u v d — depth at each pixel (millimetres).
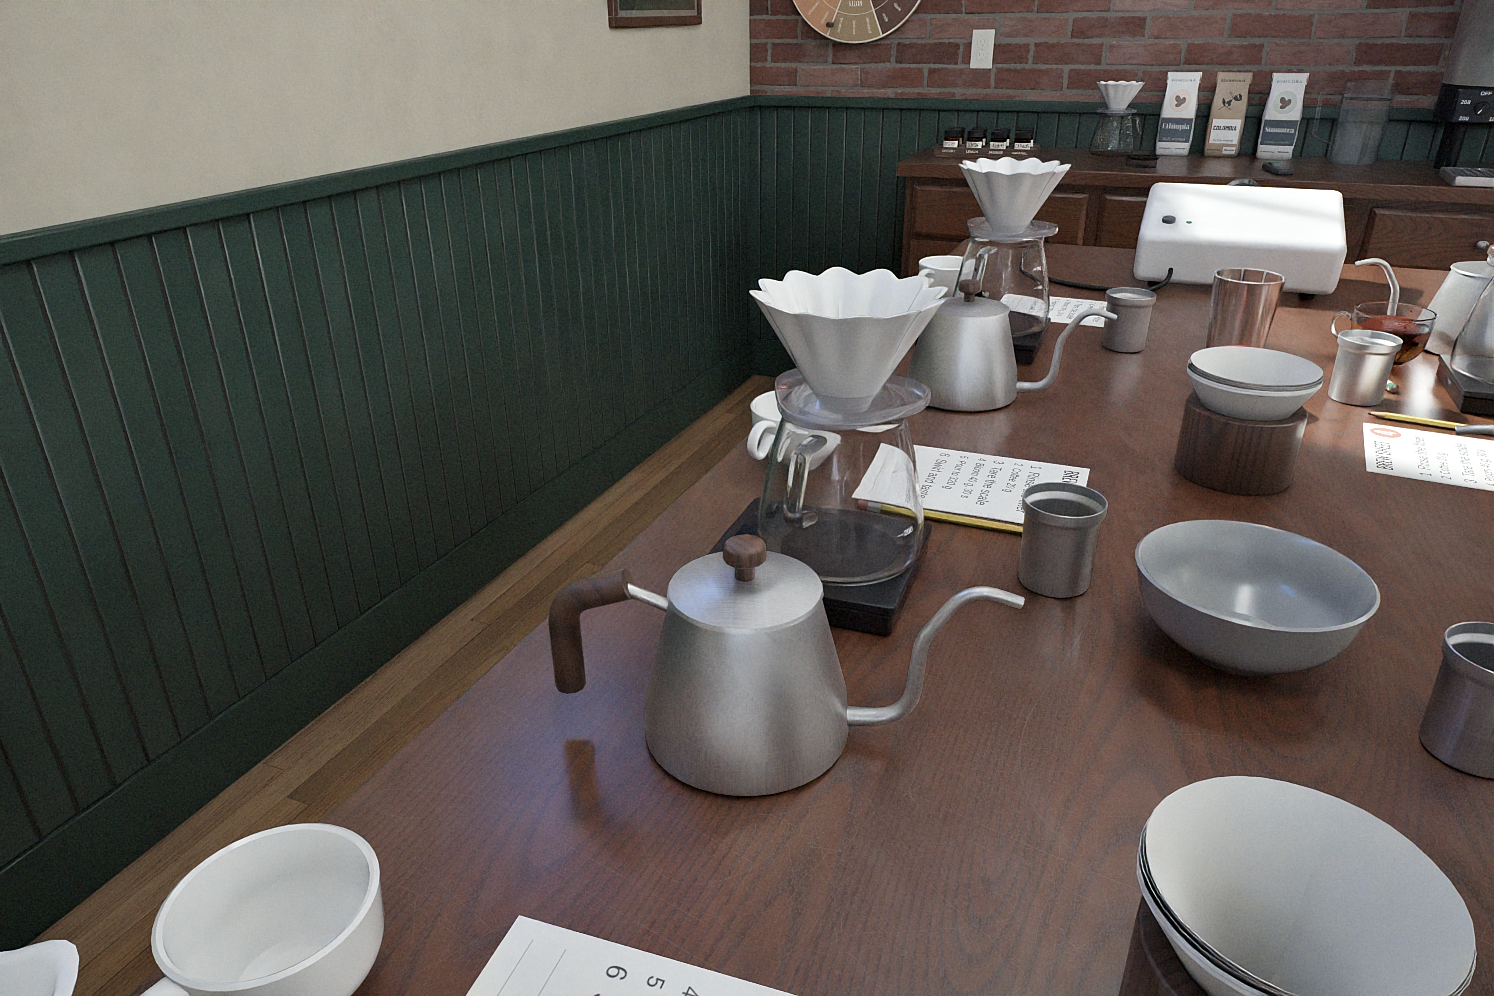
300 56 1813
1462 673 573
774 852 540
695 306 3464
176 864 1739
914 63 3355
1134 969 411
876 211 3591
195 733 1823
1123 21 3069
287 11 1772
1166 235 1557
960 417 1113
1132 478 963
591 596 594
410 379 2201
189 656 1789
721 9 3303
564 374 2768
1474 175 2478
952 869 528
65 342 1497
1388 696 656
